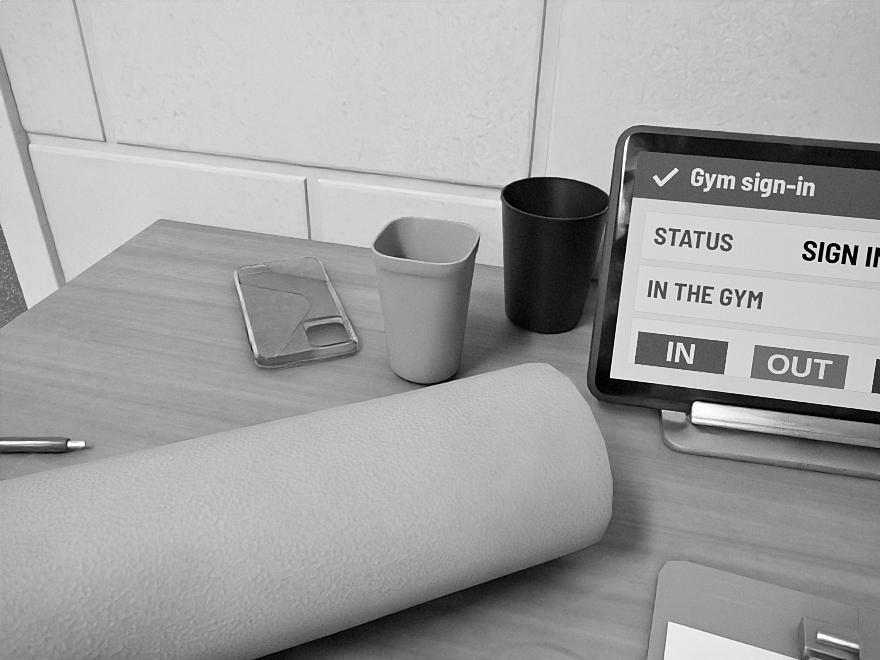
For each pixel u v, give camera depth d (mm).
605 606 361
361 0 576
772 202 449
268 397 493
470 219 650
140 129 687
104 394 491
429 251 510
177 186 709
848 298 446
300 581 288
